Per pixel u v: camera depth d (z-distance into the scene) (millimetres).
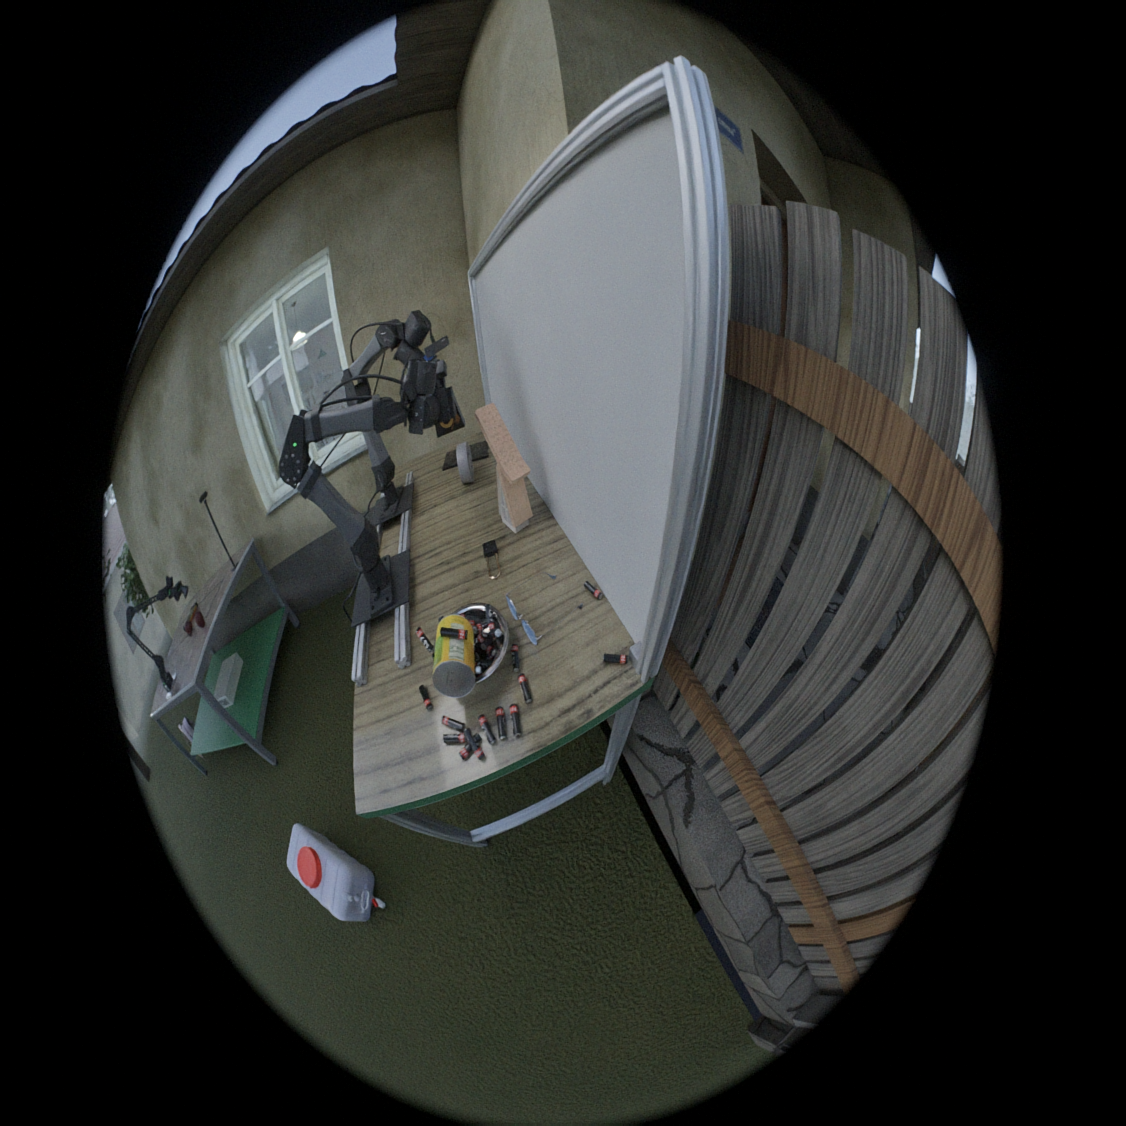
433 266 1216
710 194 107
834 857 182
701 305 169
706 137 74
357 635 564
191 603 793
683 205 130
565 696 483
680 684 751
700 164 91
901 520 132
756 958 226
